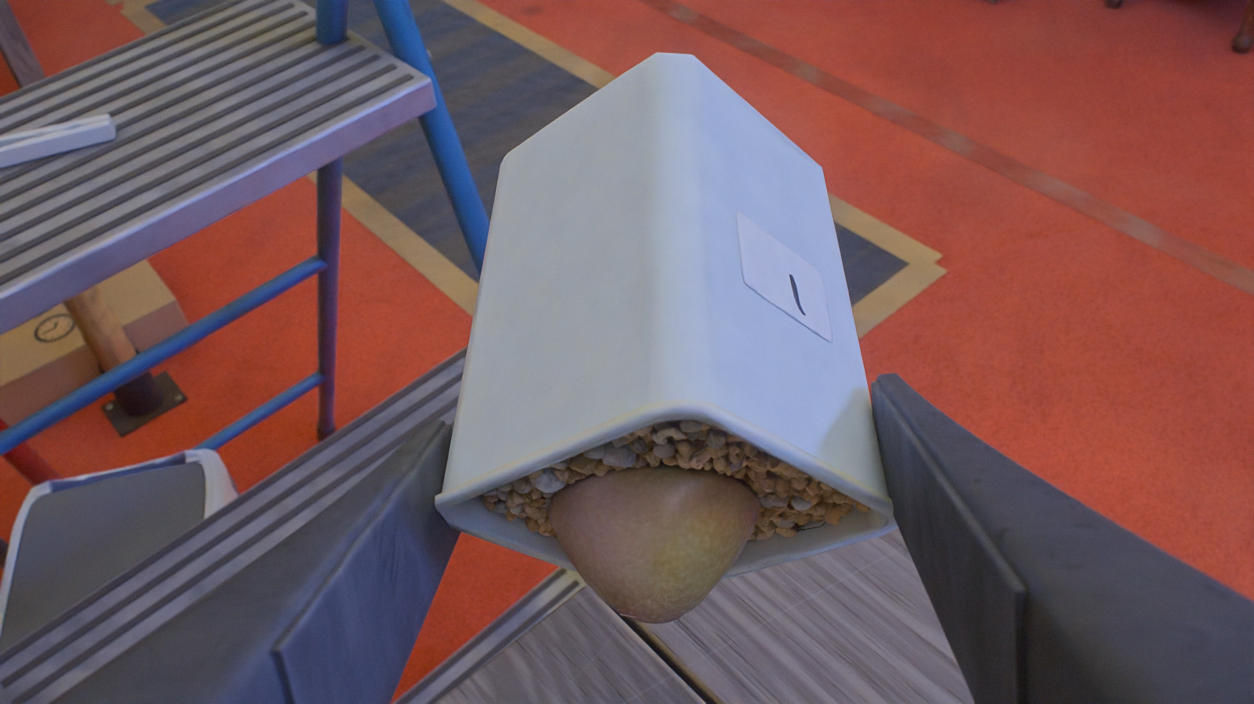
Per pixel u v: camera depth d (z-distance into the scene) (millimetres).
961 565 121
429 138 690
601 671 287
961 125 1787
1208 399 1326
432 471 168
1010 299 1480
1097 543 103
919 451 140
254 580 121
